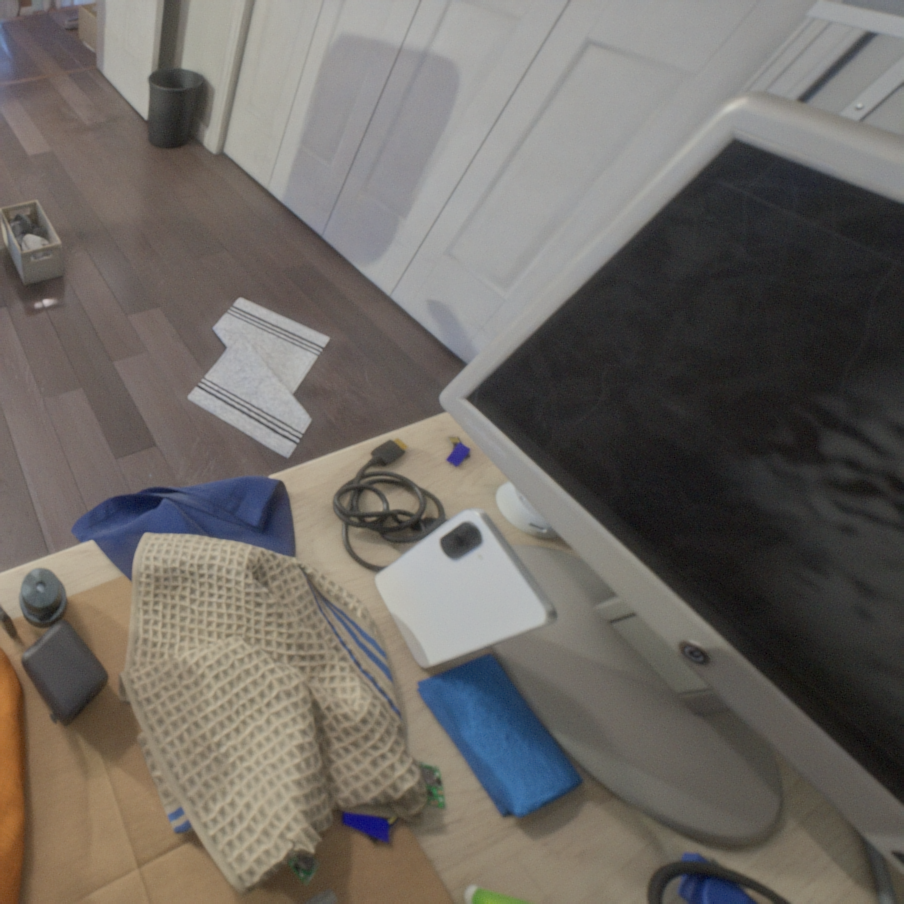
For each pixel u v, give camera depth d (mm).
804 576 308
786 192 284
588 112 1127
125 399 1541
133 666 438
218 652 419
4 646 454
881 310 264
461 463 558
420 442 577
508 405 447
